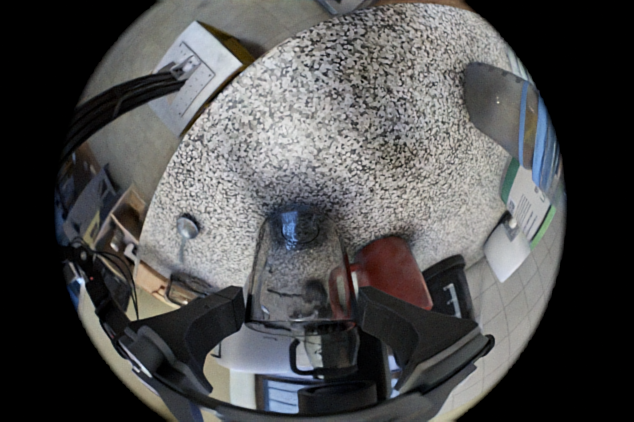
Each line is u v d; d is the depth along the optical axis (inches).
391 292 5.45
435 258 9.86
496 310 7.44
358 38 2.59
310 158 4.93
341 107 3.96
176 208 5.83
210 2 9.82
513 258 5.70
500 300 7.72
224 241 7.24
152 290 13.64
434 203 6.31
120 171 35.98
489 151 4.36
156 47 13.54
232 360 11.79
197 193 5.45
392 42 2.53
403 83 3.35
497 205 6.83
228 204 5.87
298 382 21.11
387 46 2.65
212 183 5.24
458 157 4.78
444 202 6.31
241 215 6.24
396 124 4.22
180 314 2.20
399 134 4.42
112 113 4.35
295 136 4.47
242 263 8.47
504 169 4.77
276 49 2.82
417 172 5.29
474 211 6.94
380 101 3.80
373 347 12.28
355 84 3.52
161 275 10.53
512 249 6.05
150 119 28.63
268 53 2.88
